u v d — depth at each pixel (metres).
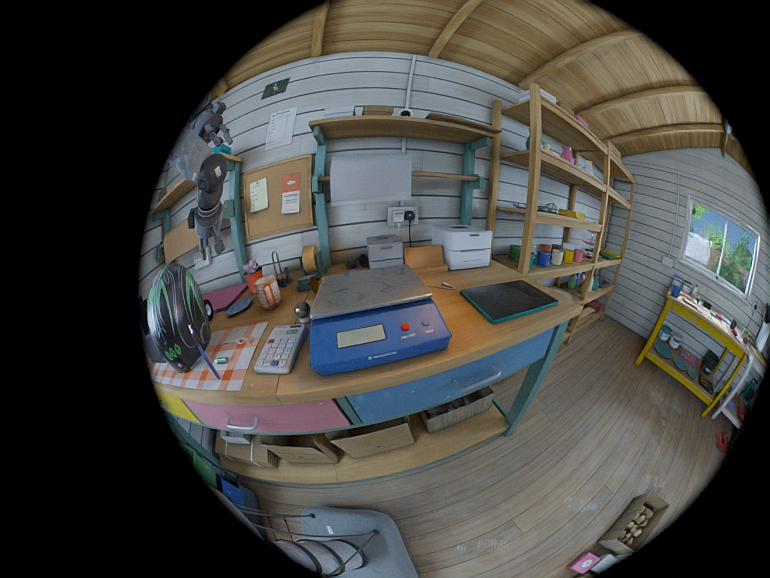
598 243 1.249
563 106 0.682
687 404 0.645
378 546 0.195
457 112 0.751
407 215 0.847
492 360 0.456
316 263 0.616
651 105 0.416
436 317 0.372
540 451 0.791
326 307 0.317
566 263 1.217
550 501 0.485
